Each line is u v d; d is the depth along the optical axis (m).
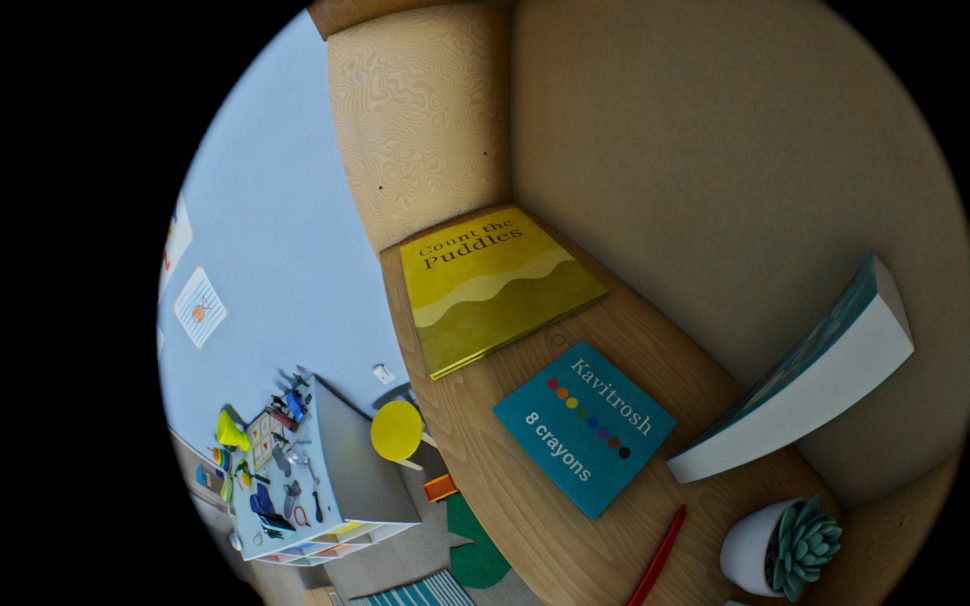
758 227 0.161
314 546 0.400
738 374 0.242
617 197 0.272
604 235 0.323
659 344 0.271
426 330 0.249
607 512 0.167
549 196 0.376
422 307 0.268
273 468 0.370
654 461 0.194
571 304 0.285
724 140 0.144
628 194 0.257
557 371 0.225
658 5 0.084
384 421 0.897
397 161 0.279
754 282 0.187
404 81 0.190
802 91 0.065
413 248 0.342
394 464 1.002
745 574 0.091
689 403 0.229
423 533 0.834
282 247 0.366
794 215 0.130
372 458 0.820
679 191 0.206
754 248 0.173
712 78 0.114
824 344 0.068
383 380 0.949
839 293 0.119
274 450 0.399
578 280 0.310
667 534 0.148
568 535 0.154
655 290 0.297
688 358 0.262
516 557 0.139
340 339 0.690
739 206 0.166
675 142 0.180
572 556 0.143
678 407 0.226
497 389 0.227
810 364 0.068
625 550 0.146
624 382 0.222
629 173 0.240
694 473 0.158
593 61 0.177
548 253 0.341
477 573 0.752
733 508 0.162
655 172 0.215
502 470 0.182
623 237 0.298
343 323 0.670
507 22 0.189
